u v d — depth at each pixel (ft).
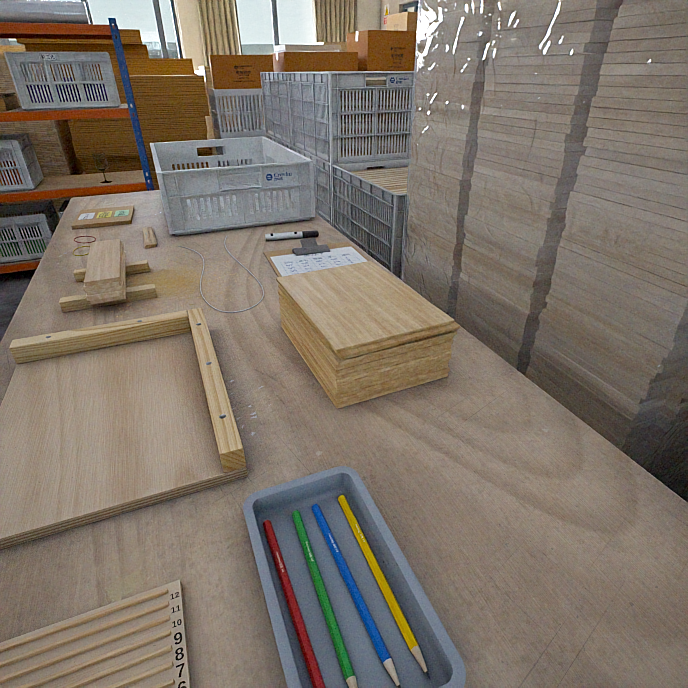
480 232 3.593
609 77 2.355
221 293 3.003
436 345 2.034
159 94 11.639
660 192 2.249
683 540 1.411
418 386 2.107
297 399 2.032
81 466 1.632
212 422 1.689
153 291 2.931
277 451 1.756
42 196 9.200
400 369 2.008
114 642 1.149
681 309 2.275
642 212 2.340
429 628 1.119
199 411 1.890
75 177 10.292
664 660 1.127
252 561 1.363
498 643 1.163
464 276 3.934
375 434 1.833
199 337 2.222
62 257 3.617
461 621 1.210
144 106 11.561
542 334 3.234
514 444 1.777
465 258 3.867
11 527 1.416
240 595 1.275
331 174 7.343
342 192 7.107
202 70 18.883
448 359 2.112
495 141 3.222
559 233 3.035
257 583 1.305
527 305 3.304
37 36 9.142
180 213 3.974
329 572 1.318
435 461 1.704
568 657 1.134
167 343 2.365
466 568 1.338
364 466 1.686
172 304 2.871
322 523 1.434
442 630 1.099
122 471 1.610
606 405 2.807
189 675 1.093
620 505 1.526
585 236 2.718
